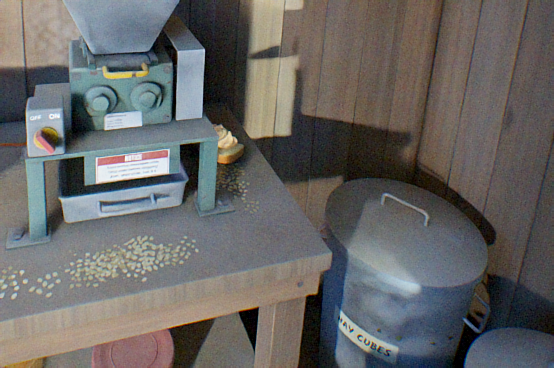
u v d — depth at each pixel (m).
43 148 0.769
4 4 1.131
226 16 1.307
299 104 1.452
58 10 1.172
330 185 1.569
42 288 0.719
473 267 1.144
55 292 0.713
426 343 1.156
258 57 1.369
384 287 1.143
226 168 1.044
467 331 1.461
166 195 0.897
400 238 1.203
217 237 0.839
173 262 0.779
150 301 0.728
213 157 0.875
